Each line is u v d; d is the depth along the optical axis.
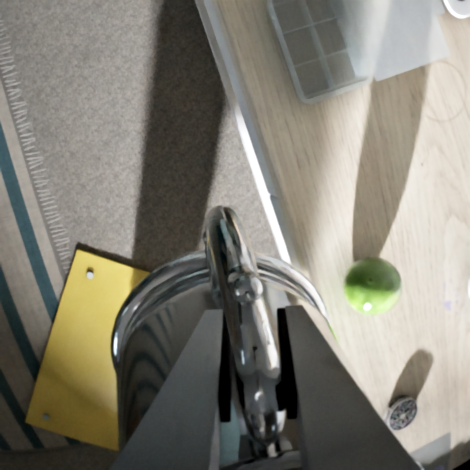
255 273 0.099
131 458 0.065
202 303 0.166
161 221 1.205
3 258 1.139
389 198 0.483
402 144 0.492
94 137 1.211
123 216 1.195
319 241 0.468
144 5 1.270
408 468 0.055
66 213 1.177
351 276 0.429
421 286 0.475
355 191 0.479
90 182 1.195
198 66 1.267
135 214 1.199
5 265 1.137
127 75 1.241
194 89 1.258
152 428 0.074
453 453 0.452
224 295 0.097
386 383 0.457
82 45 1.236
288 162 0.475
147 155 1.222
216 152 1.245
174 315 0.165
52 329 1.119
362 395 0.078
